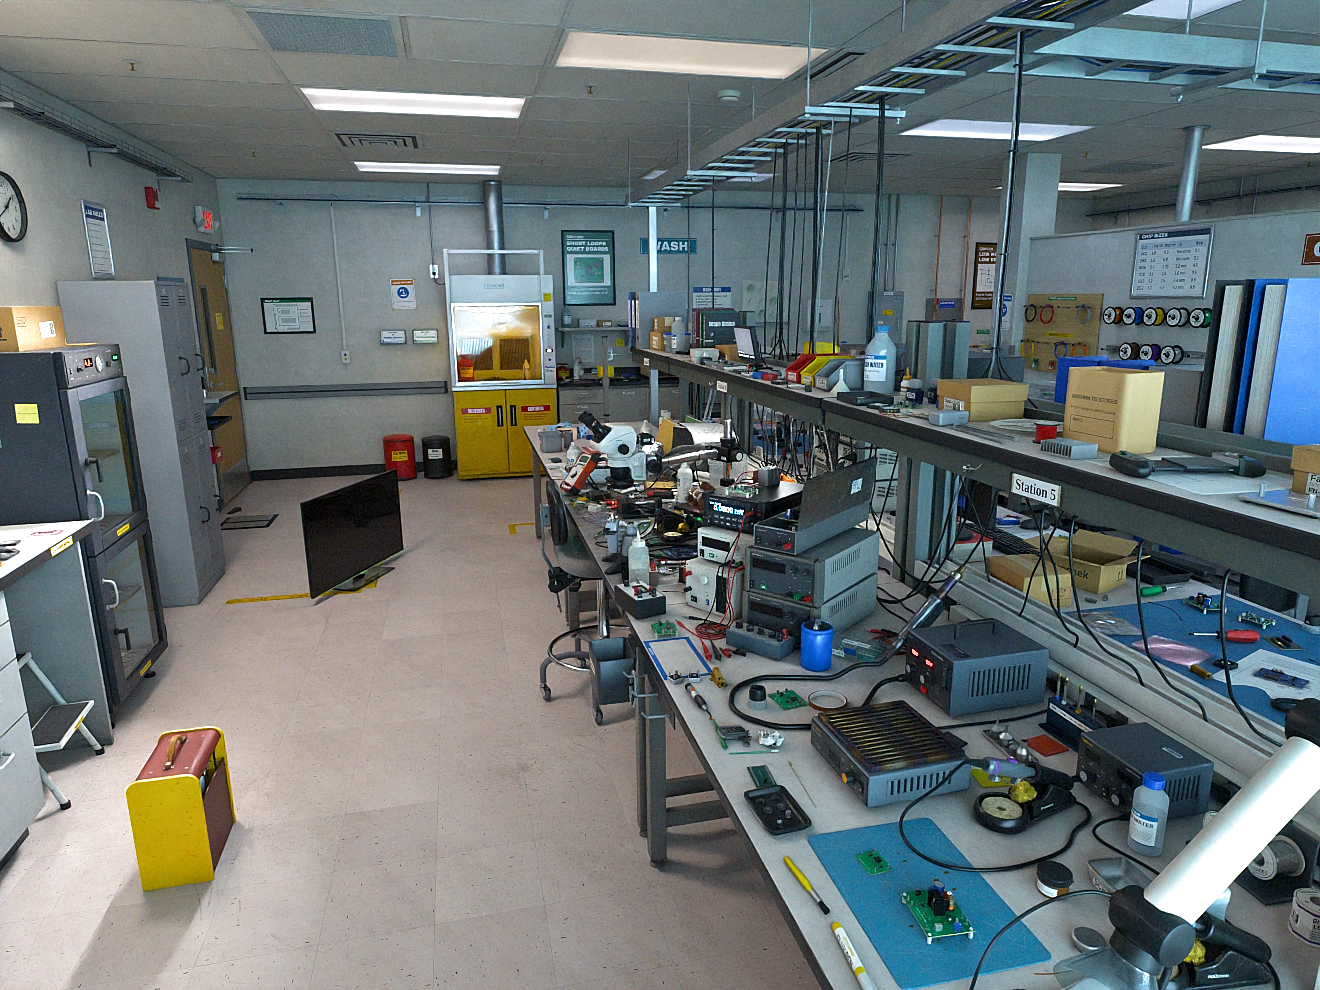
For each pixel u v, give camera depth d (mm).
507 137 5614
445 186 7874
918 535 2549
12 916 2361
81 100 4486
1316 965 1125
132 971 2165
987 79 4198
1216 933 1079
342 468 8206
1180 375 1861
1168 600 2462
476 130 5391
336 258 7768
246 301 7677
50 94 4335
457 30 3371
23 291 3950
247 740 3300
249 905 2400
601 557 2915
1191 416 1841
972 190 8681
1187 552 1234
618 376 6092
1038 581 2387
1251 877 1287
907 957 1142
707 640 2206
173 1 3003
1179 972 1099
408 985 2117
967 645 1830
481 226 8030
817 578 2070
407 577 5216
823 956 1148
